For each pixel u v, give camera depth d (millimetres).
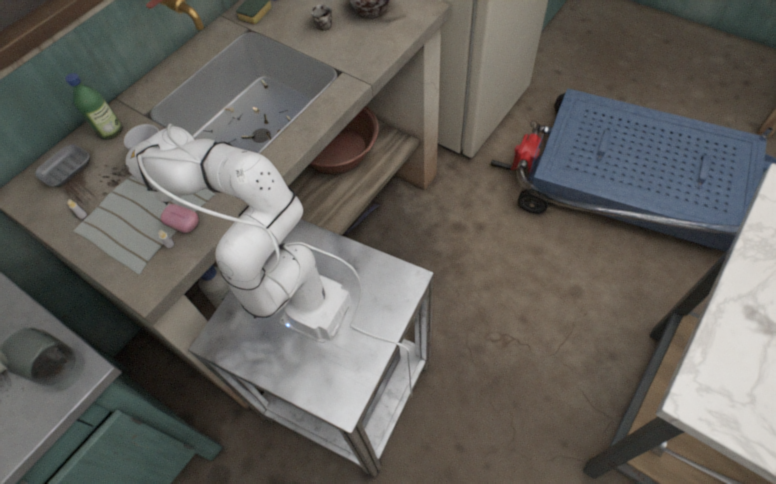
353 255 1411
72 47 1368
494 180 2396
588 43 2818
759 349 1067
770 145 2415
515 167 2292
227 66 1656
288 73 1707
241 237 884
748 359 1058
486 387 1927
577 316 2047
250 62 1729
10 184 1387
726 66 2681
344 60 1563
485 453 1814
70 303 1760
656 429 1213
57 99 1400
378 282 1367
